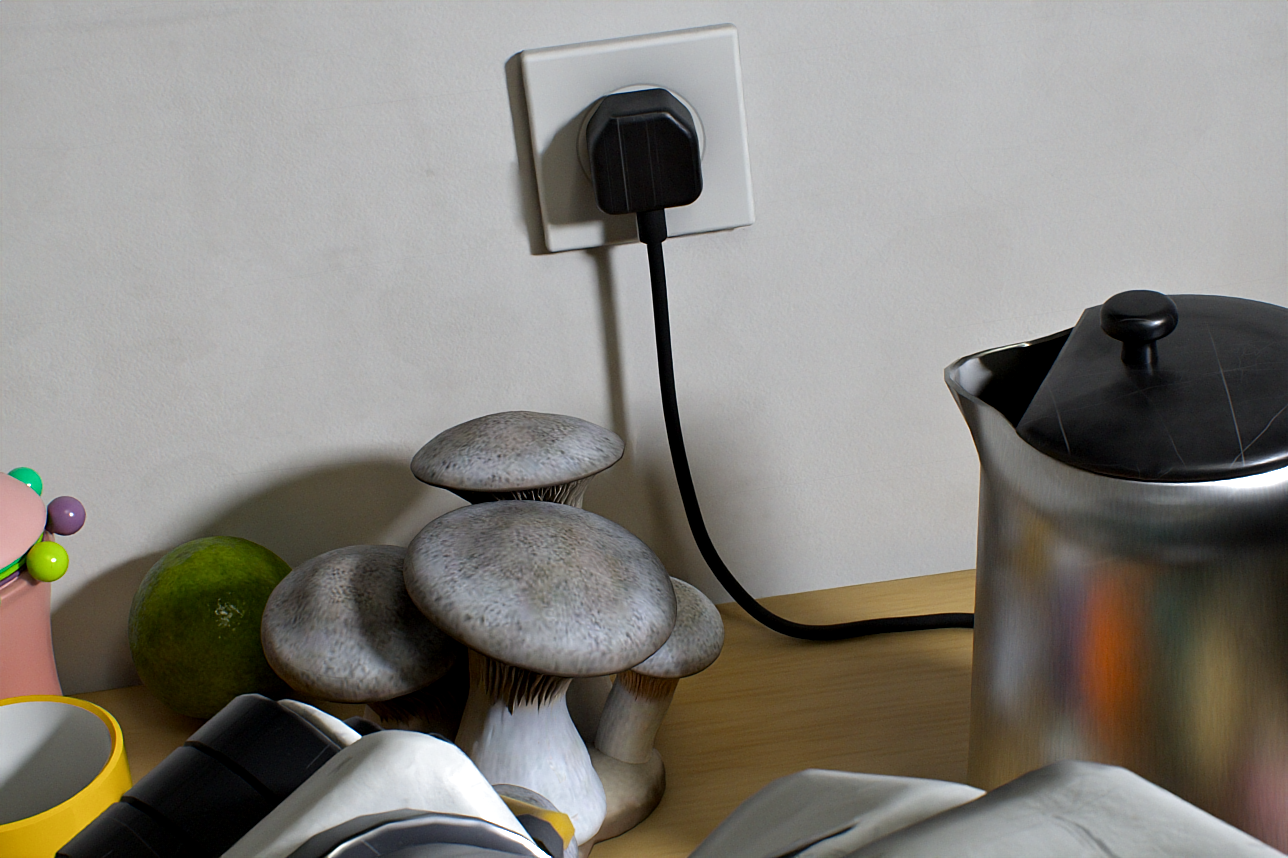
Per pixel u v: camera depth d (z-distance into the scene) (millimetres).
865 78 1110
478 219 1124
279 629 1030
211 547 1140
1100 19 1108
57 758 1028
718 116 1102
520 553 996
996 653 923
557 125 1098
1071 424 872
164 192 1107
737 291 1149
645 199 1087
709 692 1144
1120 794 248
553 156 1104
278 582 1138
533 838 401
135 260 1120
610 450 1055
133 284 1124
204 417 1155
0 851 955
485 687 1026
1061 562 879
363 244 1125
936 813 258
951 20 1102
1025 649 905
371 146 1105
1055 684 898
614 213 1089
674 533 1201
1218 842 239
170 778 435
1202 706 878
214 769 431
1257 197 1150
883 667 1146
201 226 1115
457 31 1086
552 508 1034
